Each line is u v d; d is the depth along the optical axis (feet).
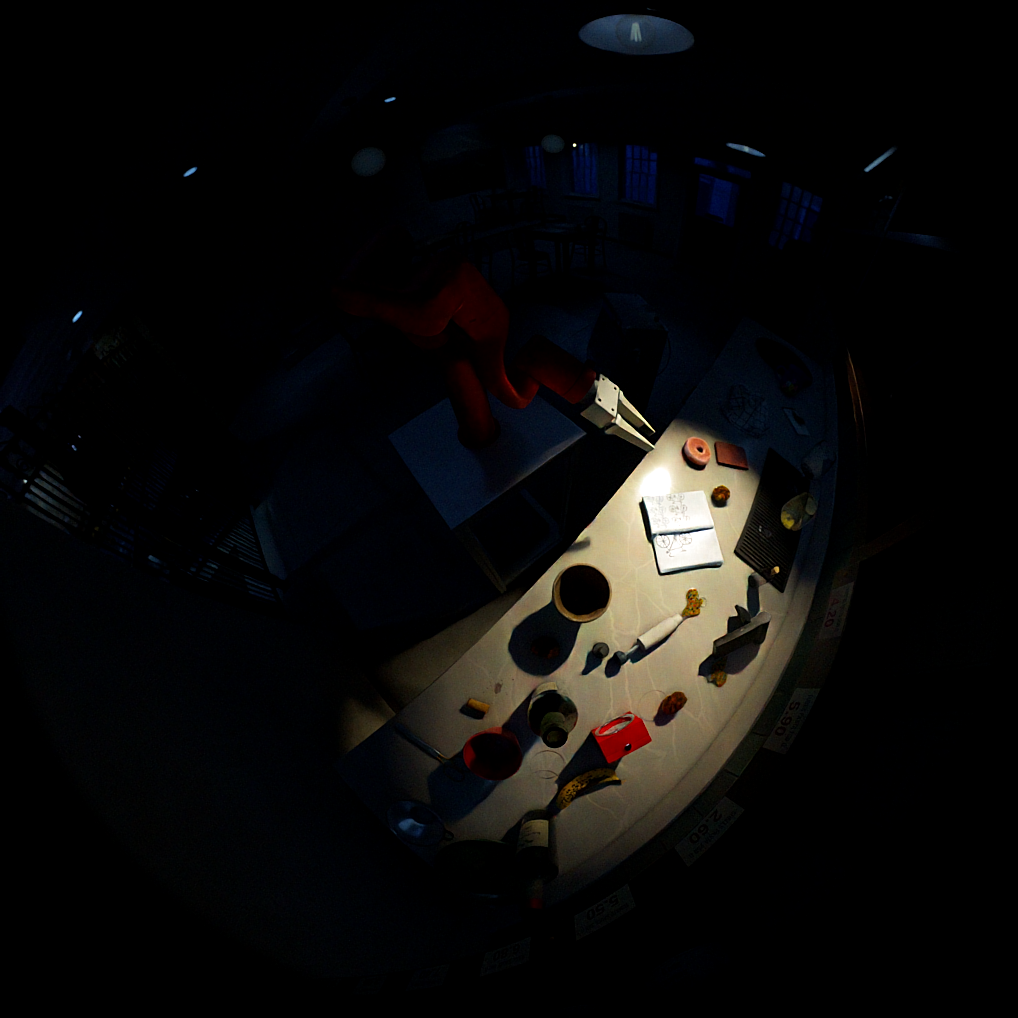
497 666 1.853
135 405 2.532
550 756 1.504
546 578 2.099
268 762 1.342
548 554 5.265
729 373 2.868
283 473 7.239
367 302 1.015
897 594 0.305
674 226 10.221
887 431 0.573
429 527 5.809
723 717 1.387
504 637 1.942
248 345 10.344
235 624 2.418
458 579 5.258
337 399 8.360
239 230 5.691
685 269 11.215
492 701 1.740
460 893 0.811
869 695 0.244
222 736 1.139
